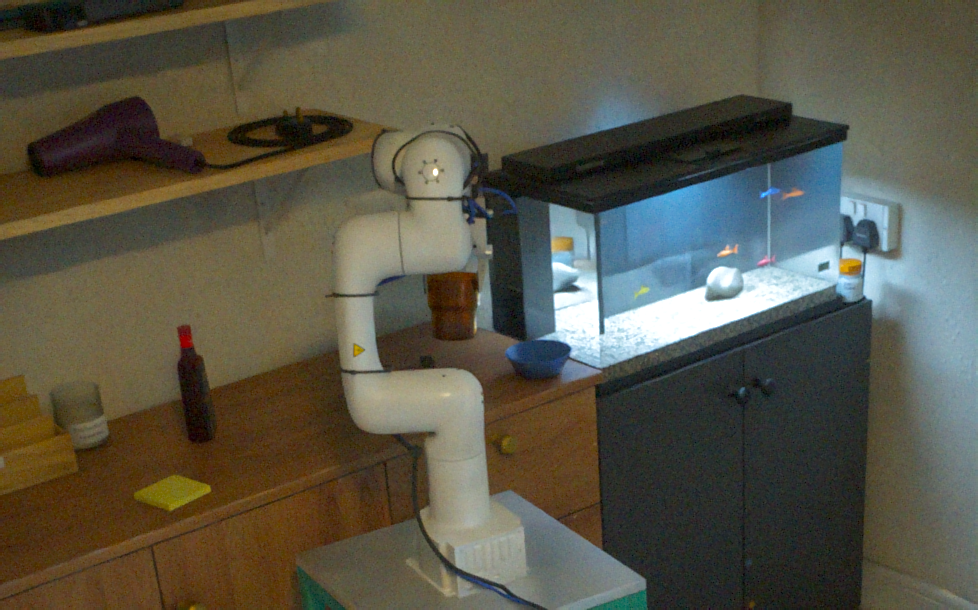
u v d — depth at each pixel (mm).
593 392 2745
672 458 3006
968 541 3336
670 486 3028
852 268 3166
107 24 2230
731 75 3297
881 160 3175
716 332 2993
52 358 2588
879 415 3403
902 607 3522
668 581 3112
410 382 2142
